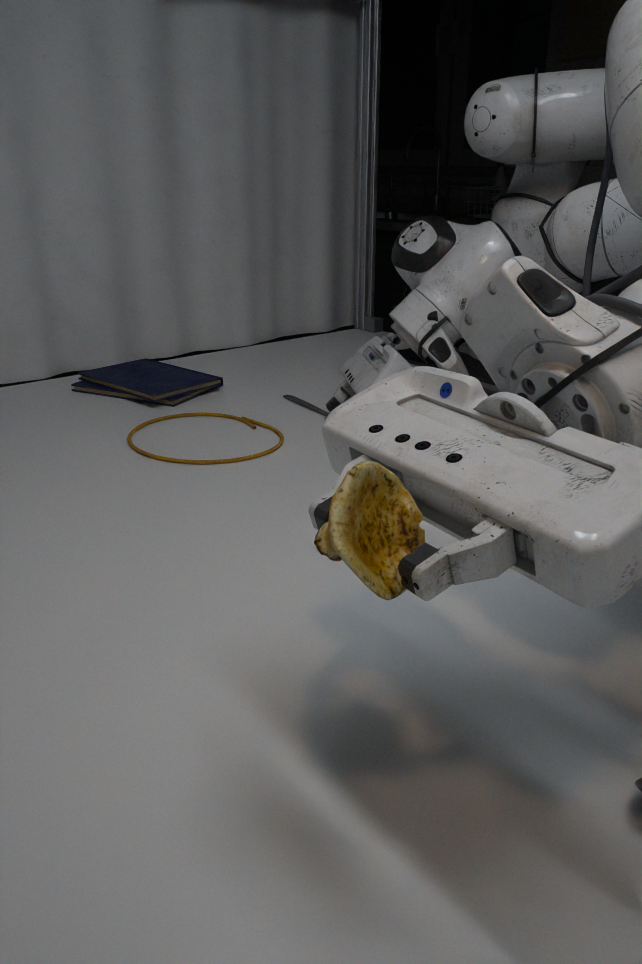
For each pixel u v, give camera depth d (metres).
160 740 0.500
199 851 0.420
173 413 1.135
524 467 0.385
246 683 0.554
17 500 0.847
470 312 0.470
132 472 0.923
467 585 0.681
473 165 3.524
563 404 0.444
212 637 0.607
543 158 1.084
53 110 1.217
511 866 0.411
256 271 1.515
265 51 1.402
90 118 1.243
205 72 1.344
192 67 1.334
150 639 0.604
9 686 0.550
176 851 0.420
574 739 0.501
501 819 0.441
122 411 1.143
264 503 0.841
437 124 3.623
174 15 1.295
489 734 0.505
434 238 1.050
